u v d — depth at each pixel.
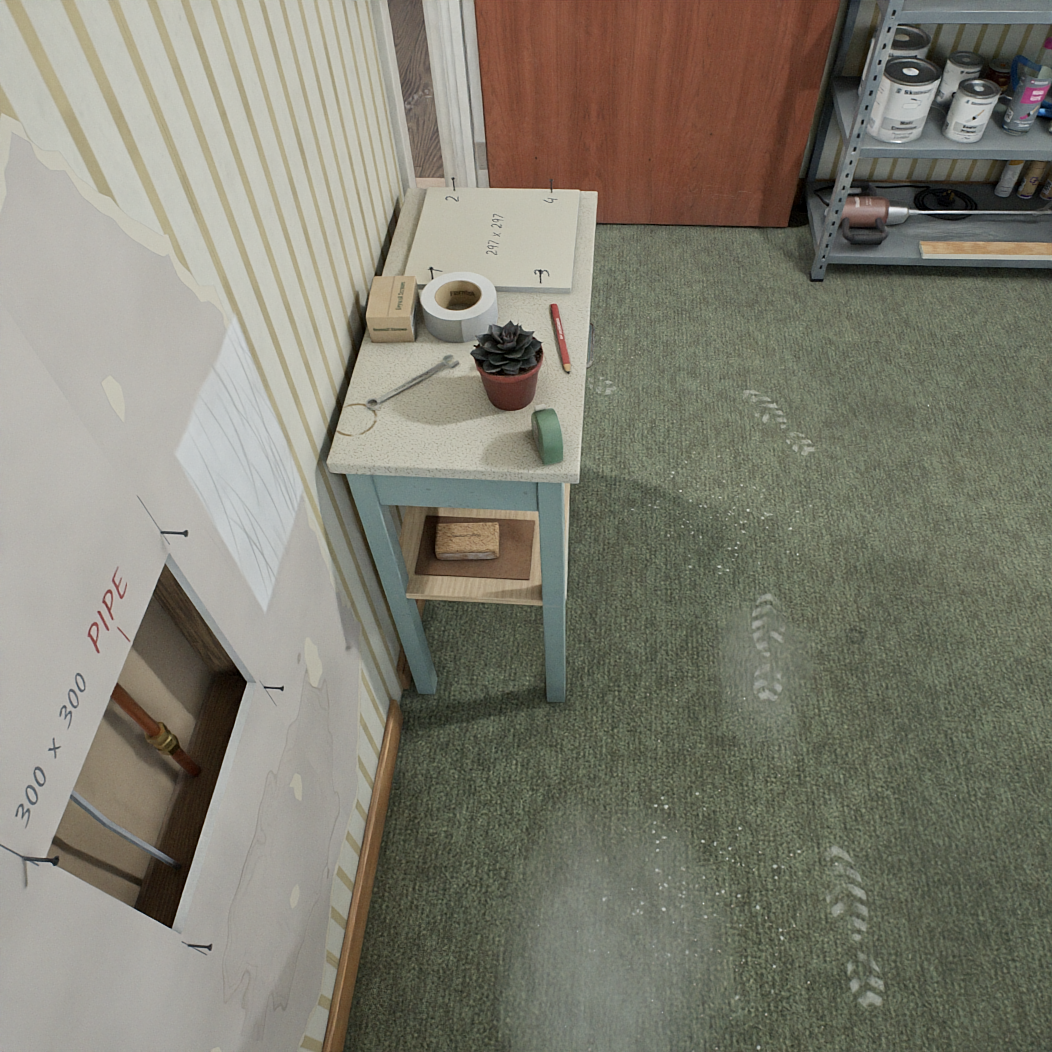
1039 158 2.390
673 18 2.430
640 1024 1.551
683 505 2.251
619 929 1.646
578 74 2.579
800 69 2.515
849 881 1.685
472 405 1.328
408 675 1.946
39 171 0.638
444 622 2.063
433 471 1.261
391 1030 1.558
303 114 1.171
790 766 1.826
